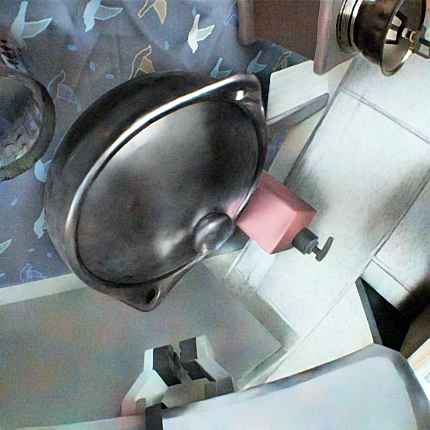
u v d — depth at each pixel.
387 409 0.097
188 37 0.303
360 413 0.101
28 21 0.195
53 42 0.220
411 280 0.513
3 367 0.345
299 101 0.494
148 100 0.253
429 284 0.493
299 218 0.455
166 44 0.292
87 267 0.324
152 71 0.303
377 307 0.500
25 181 0.281
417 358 0.333
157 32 0.277
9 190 0.274
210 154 0.296
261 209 0.478
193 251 0.371
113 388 0.403
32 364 0.372
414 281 0.510
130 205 0.273
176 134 0.269
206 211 0.320
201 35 0.311
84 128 0.247
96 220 0.271
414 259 0.509
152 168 0.266
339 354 0.607
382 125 0.527
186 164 0.282
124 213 0.275
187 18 0.286
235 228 0.641
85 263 0.306
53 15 0.205
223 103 0.296
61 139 0.283
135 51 0.276
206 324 0.592
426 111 0.474
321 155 0.607
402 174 0.513
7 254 0.313
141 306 0.397
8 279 0.333
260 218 0.479
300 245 0.466
